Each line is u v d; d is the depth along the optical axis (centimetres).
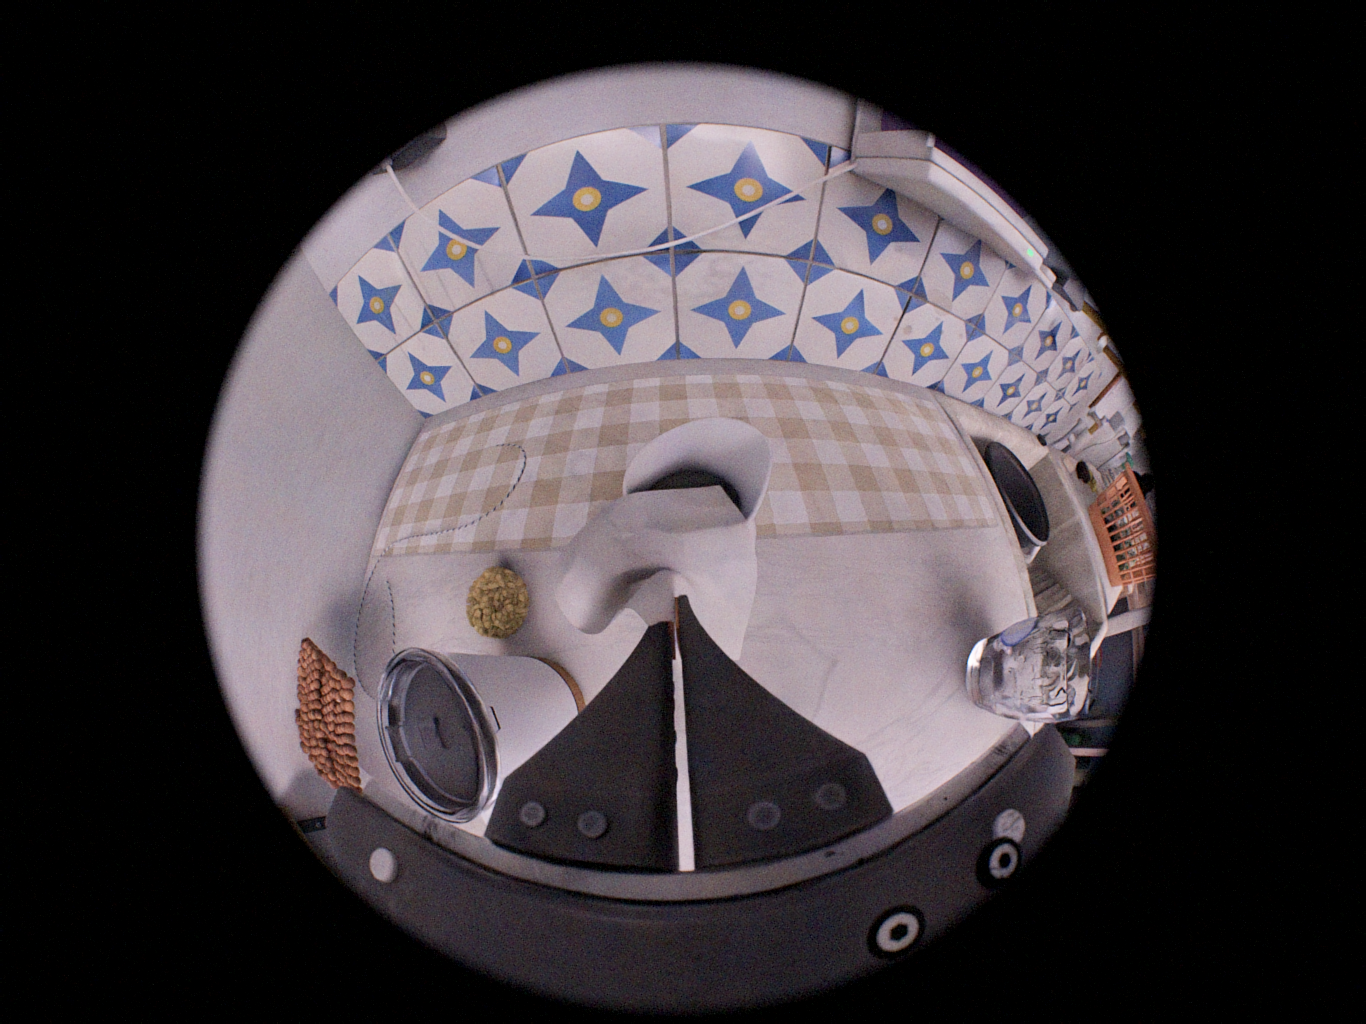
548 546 23.2
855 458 25.6
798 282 21.3
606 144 6.7
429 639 20.1
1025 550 38.9
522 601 20.1
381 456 26.8
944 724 14.3
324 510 17.0
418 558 23.7
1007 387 23.7
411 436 32.8
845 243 15.1
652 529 10.8
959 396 30.6
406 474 29.5
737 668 5.6
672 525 10.9
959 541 21.2
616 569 11.3
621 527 11.1
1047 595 26.6
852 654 18.4
